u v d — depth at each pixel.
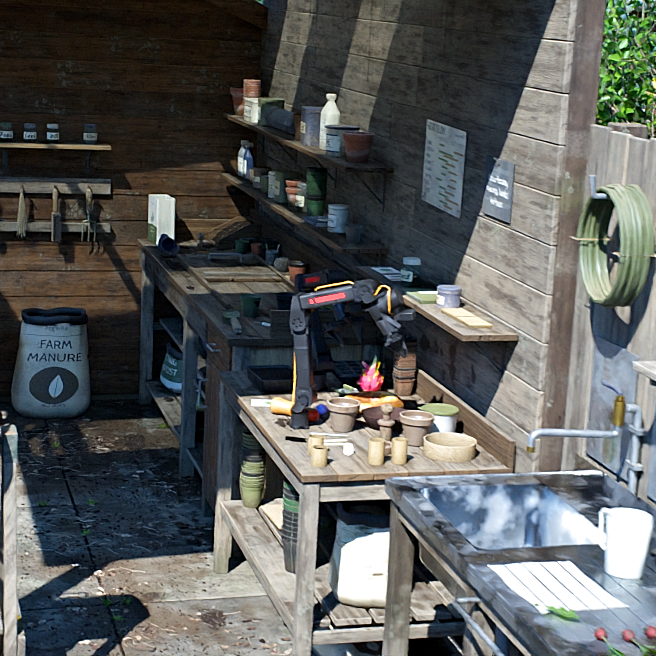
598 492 4.494
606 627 3.533
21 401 8.099
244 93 8.050
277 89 8.008
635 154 4.364
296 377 5.231
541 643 3.433
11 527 4.715
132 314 8.489
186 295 6.960
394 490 4.428
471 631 3.904
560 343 4.773
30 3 8.007
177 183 8.406
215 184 8.463
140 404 8.494
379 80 6.331
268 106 7.647
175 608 5.762
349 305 5.530
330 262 6.940
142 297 8.385
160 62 8.245
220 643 5.474
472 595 3.894
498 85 5.091
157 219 8.159
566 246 4.710
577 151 4.655
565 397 4.817
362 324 5.620
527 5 4.860
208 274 7.286
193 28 8.257
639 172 4.341
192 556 6.285
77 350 8.084
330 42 7.033
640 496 4.346
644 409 4.329
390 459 4.980
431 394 5.644
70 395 8.111
